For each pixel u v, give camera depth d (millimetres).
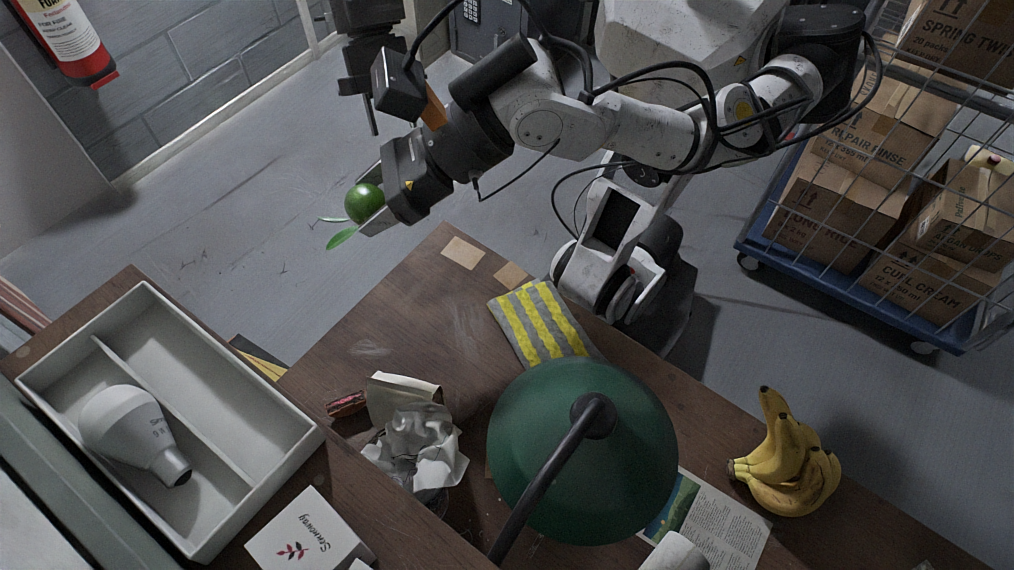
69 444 540
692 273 2020
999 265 1734
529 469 575
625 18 968
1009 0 1267
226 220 2295
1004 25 1303
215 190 2371
